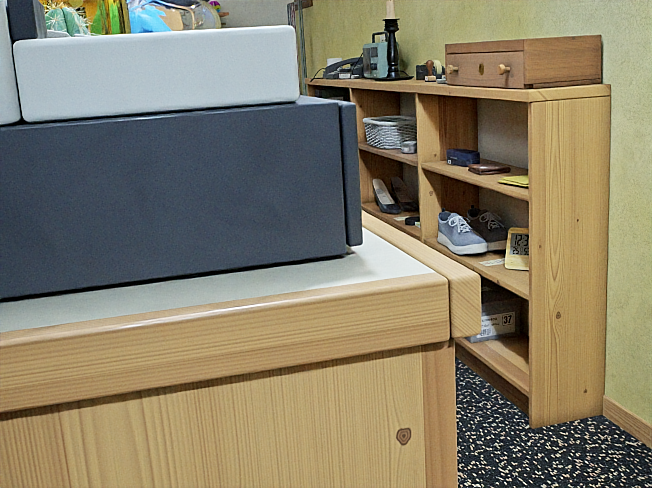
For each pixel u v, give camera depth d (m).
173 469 0.470
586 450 2.032
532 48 1.960
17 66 0.467
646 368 2.011
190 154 0.496
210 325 0.445
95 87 0.480
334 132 0.518
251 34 0.499
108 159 0.484
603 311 2.145
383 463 0.508
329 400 0.488
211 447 0.473
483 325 2.541
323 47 4.569
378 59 3.199
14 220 0.476
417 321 0.479
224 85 0.501
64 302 0.483
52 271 0.488
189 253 0.509
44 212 0.480
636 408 2.072
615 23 1.964
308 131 0.514
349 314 0.466
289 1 5.092
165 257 0.506
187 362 0.446
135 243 0.499
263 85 0.508
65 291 0.507
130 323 0.434
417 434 0.510
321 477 0.498
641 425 2.048
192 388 0.462
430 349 0.500
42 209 0.479
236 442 0.477
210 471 0.476
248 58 0.501
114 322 0.436
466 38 2.776
